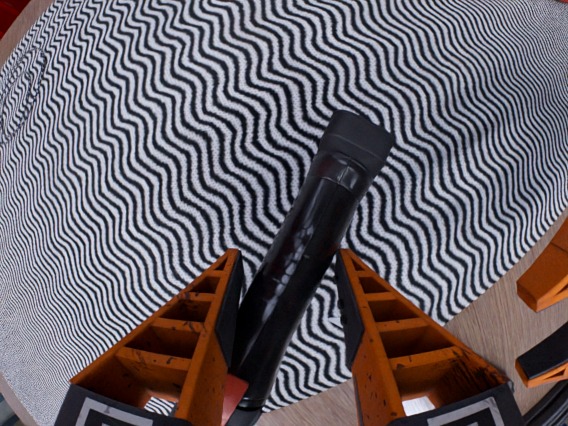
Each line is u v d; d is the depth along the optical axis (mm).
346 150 91
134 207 169
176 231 168
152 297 173
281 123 161
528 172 155
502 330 166
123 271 173
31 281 180
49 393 195
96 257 173
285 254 89
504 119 154
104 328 178
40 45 162
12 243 179
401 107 157
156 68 161
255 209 165
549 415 136
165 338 63
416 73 155
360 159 91
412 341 64
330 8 153
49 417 203
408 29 152
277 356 85
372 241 163
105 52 161
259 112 161
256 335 83
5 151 172
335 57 156
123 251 171
